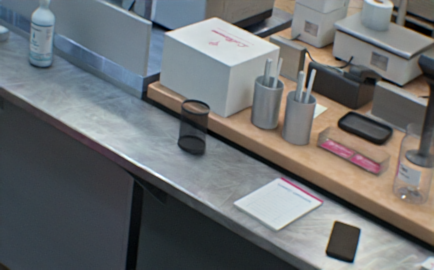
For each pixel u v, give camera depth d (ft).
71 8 9.776
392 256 7.603
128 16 9.327
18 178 10.801
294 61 9.980
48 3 9.505
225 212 7.766
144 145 8.541
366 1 10.614
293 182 8.405
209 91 8.985
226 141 8.974
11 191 10.921
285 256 7.461
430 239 7.768
